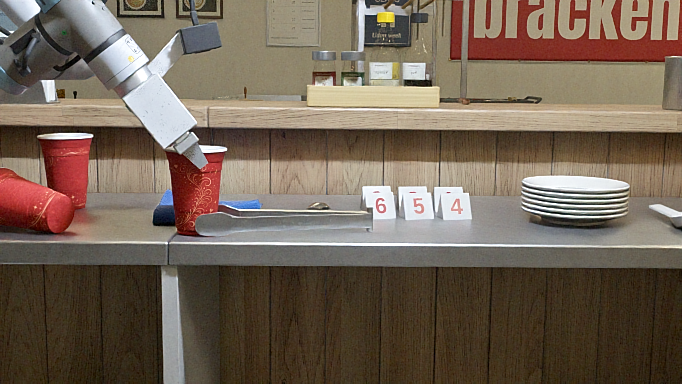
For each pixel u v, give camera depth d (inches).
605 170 56.10
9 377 57.27
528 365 57.88
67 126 53.11
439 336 57.47
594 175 56.13
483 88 285.25
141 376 57.45
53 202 41.10
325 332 57.38
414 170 55.85
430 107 54.14
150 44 281.03
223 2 279.60
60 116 52.94
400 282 56.89
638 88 286.29
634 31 283.12
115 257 40.25
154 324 56.96
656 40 283.65
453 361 57.74
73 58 40.66
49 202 41.12
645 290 57.30
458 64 283.96
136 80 39.90
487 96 285.65
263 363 57.49
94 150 55.25
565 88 285.80
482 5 280.95
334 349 57.45
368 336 57.37
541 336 57.61
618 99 286.67
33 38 38.84
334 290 56.88
